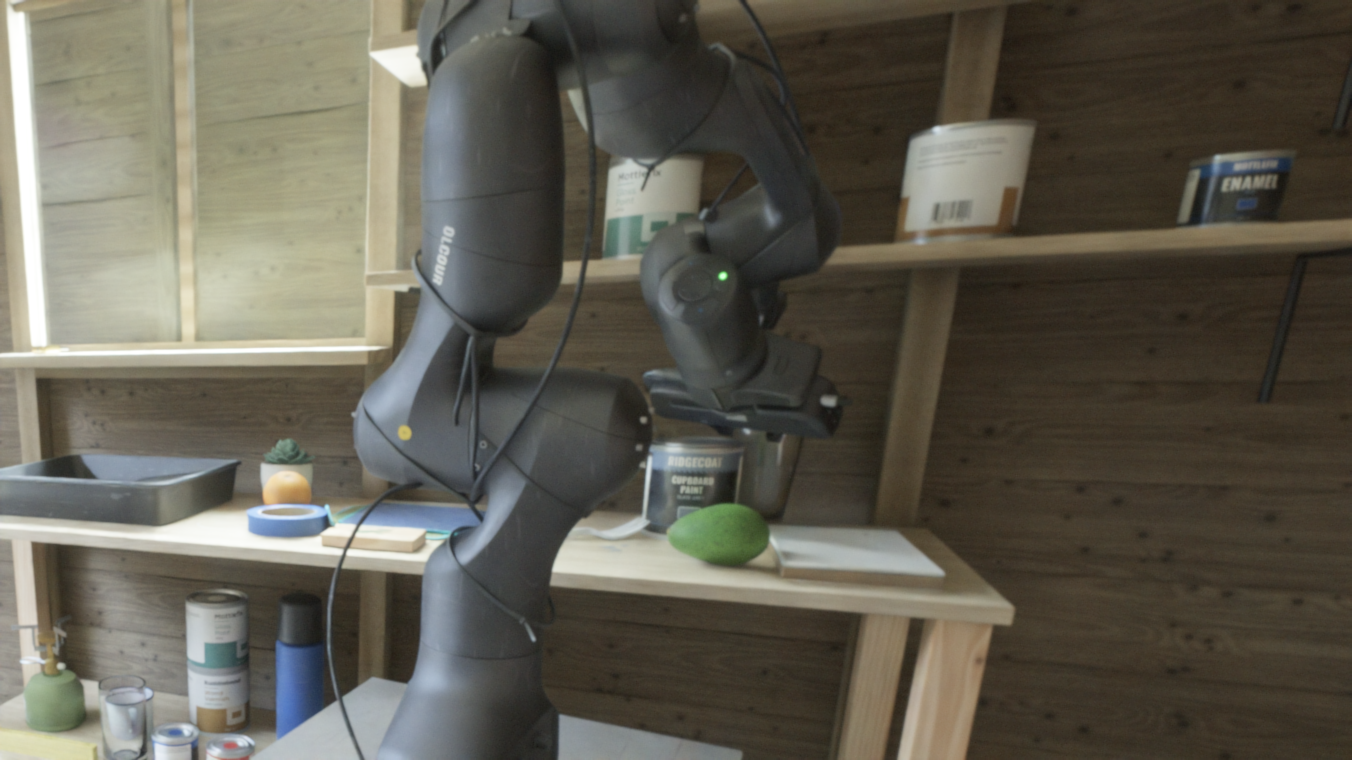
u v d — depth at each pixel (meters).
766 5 1.058
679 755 0.961
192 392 1.700
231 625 1.582
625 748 0.980
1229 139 1.057
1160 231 0.926
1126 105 1.086
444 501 1.550
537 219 0.720
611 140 0.876
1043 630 1.244
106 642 1.929
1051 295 1.156
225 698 1.614
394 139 1.400
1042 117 1.120
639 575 1.040
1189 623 1.177
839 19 1.114
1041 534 1.219
